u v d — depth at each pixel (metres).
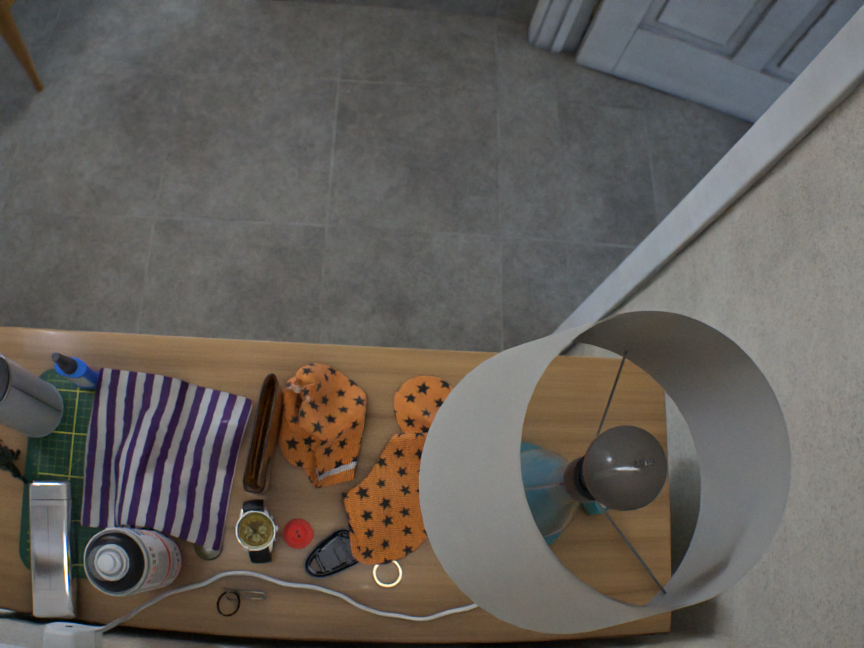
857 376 0.631
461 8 2.002
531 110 1.957
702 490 0.635
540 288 1.808
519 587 0.484
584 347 1.484
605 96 2.005
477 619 0.791
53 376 0.804
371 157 1.854
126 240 1.710
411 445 0.826
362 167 1.843
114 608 0.742
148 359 0.828
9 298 1.630
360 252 1.776
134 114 1.810
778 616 0.719
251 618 0.761
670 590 0.571
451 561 0.568
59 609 0.707
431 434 0.611
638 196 1.922
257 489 0.803
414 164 1.863
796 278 0.747
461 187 1.861
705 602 0.890
